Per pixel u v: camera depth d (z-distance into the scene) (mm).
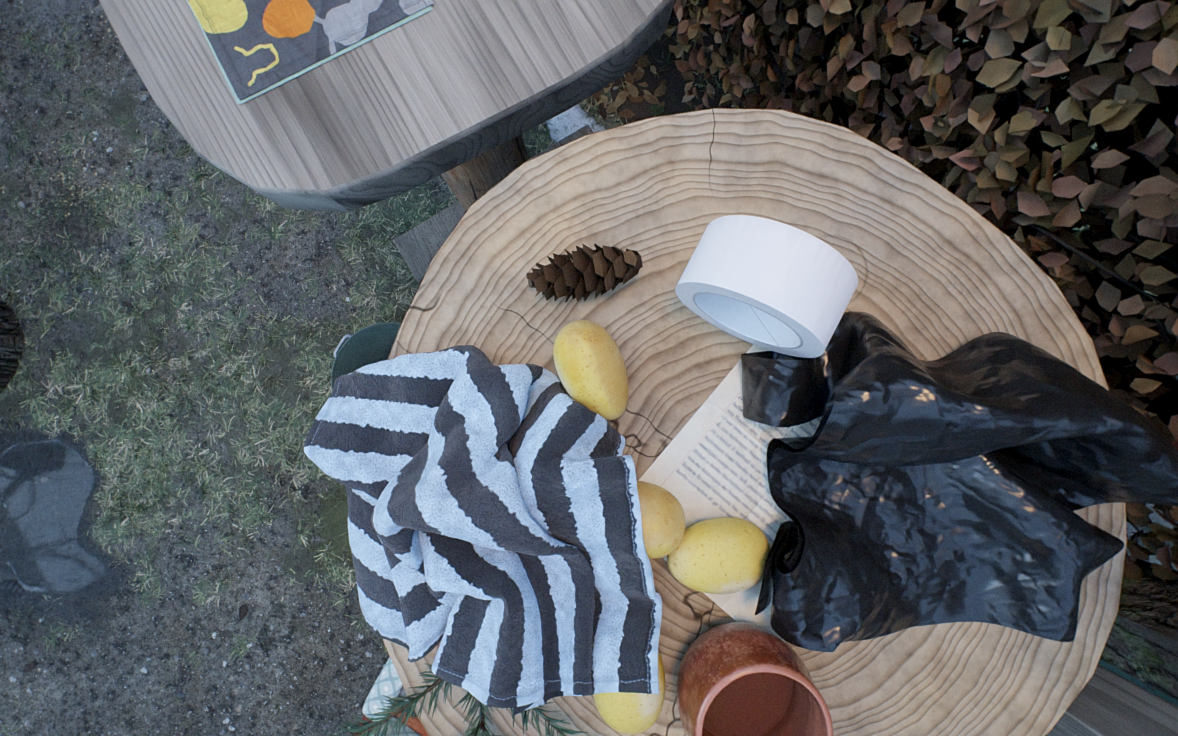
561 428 323
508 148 963
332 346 1426
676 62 1094
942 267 387
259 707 1399
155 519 1413
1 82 1446
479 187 1033
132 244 1434
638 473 383
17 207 1436
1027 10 511
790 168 389
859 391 295
